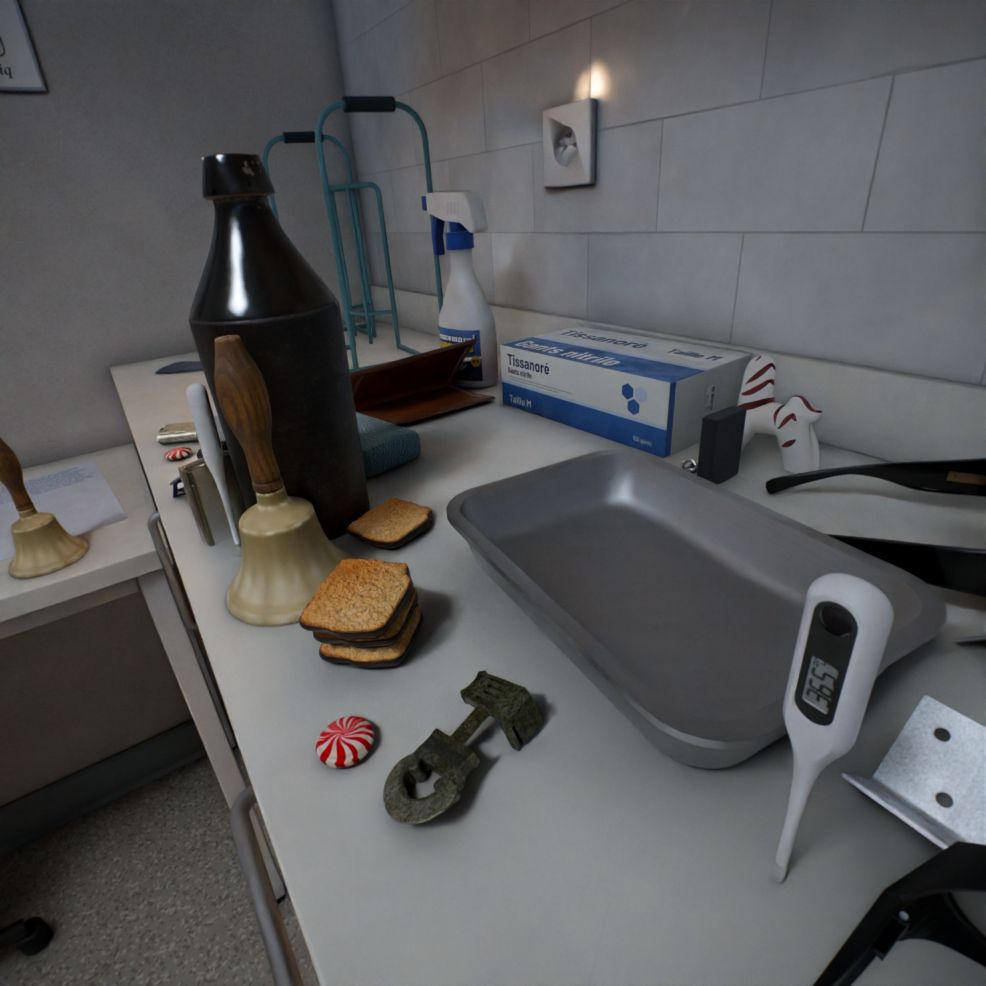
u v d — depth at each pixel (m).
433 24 0.792
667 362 0.528
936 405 0.427
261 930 0.259
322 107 1.050
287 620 0.336
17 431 0.964
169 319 1.030
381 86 0.950
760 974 0.173
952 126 0.380
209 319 0.345
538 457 0.525
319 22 1.004
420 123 0.758
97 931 1.026
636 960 0.179
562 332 0.673
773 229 0.495
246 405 0.306
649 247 0.606
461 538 0.409
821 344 0.491
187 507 0.486
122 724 1.234
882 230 0.430
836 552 0.297
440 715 0.270
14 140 0.845
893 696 0.261
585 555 0.372
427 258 0.992
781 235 0.491
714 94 0.503
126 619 1.165
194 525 0.456
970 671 0.270
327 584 0.301
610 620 0.314
